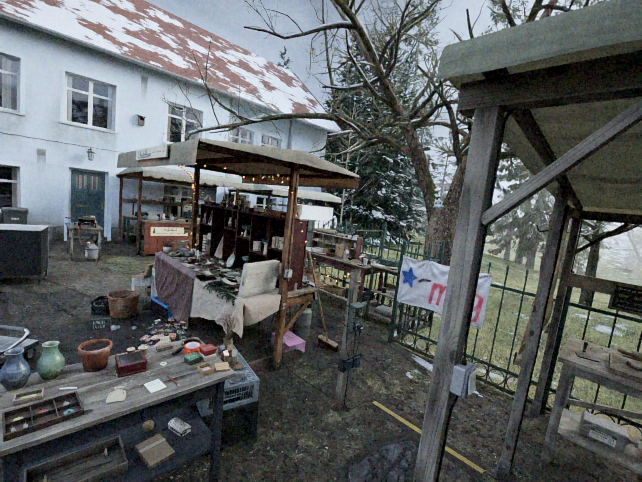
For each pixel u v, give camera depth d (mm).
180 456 1683
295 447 2201
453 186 5835
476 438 2489
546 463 2283
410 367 3550
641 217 2340
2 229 4462
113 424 1366
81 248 7670
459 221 848
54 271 5585
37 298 4286
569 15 588
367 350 3864
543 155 1339
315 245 6399
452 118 5606
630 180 1552
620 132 630
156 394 1480
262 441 2222
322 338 3818
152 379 1592
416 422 2611
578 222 2617
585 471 2245
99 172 8753
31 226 4961
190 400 1615
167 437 1802
